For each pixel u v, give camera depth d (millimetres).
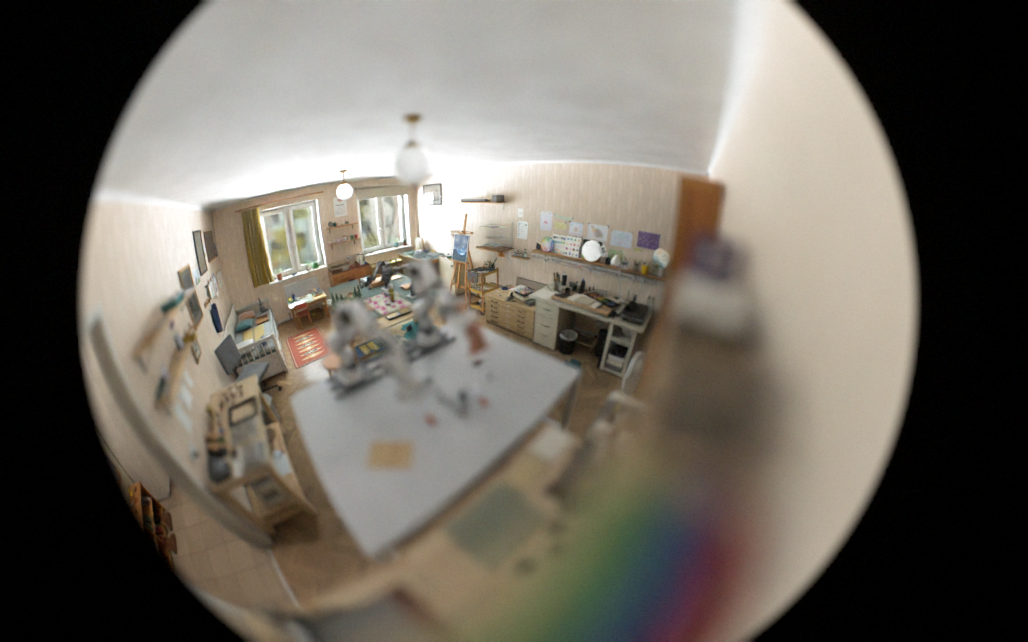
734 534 91
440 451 1202
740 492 155
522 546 746
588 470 836
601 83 785
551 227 3829
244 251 3227
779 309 256
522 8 360
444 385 1694
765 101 232
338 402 1450
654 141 1543
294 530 1040
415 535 1312
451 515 880
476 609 105
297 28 238
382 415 1401
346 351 1538
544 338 3635
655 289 3052
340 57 469
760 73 196
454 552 713
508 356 2015
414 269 1759
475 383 1721
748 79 289
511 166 3916
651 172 2600
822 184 110
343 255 4969
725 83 431
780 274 269
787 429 137
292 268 4260
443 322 3750
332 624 200
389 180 5264
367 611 304
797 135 144
